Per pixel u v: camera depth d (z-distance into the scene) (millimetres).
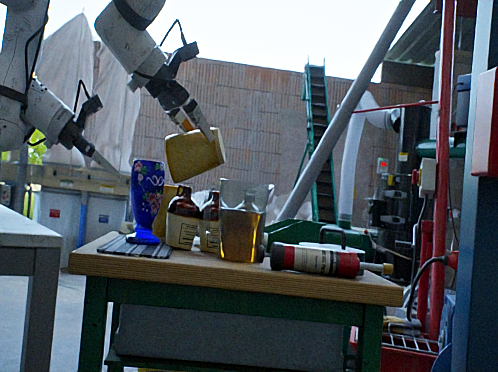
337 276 1179
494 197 1199
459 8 7290
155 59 1116
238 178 8895
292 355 1209
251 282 1101
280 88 8975
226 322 1195
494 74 1129
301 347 1211
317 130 6340
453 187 7164
